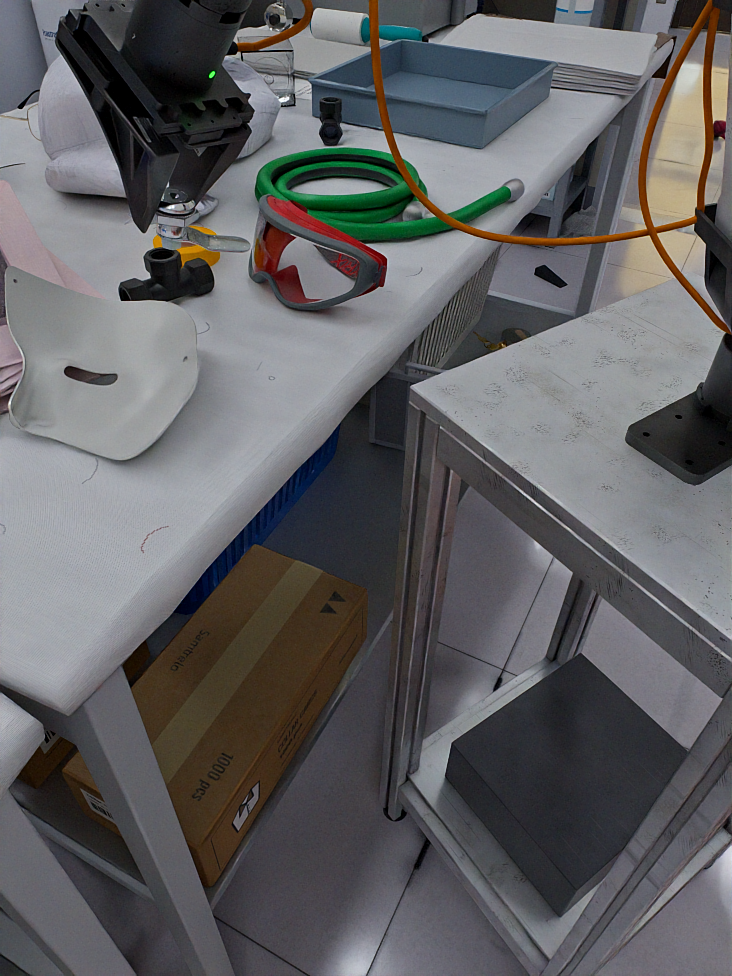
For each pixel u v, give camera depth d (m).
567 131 1.063
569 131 1.064
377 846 1.150
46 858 0.469
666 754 1.005
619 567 0.501
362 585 1.250
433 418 0.618
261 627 1.035
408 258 0.757
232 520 0.489
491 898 0.971
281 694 0.958
